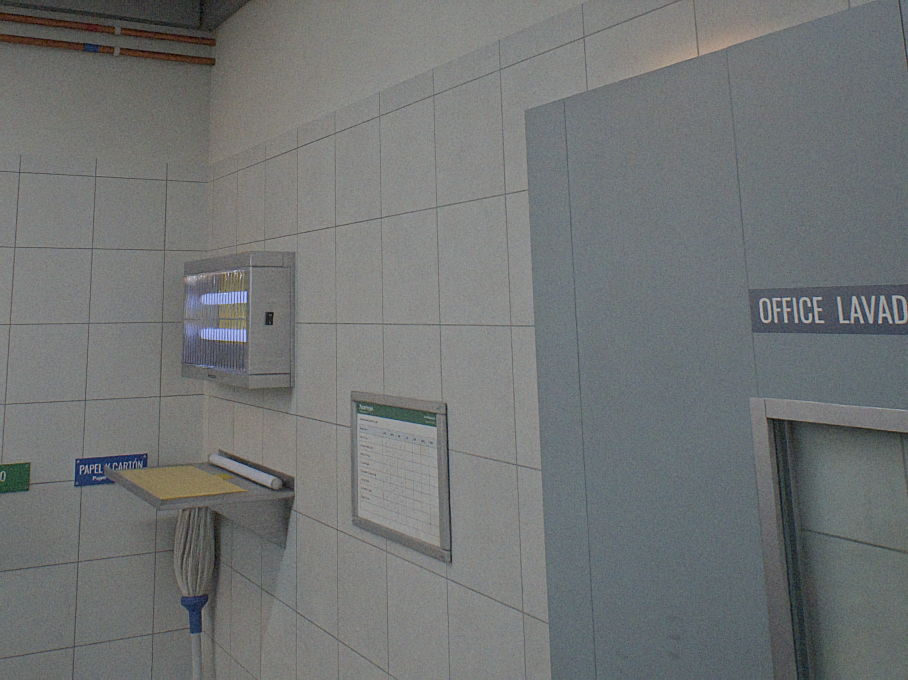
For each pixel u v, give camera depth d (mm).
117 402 2538
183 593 2422
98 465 2483
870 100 897
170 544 2533
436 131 1661
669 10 1189
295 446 2075
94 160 2630
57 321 2507
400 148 1770
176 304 2659
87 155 2626
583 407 1213
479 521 1454
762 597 956
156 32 2742
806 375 933
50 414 2457
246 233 2452
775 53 997
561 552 1227
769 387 969
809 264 940
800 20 1017
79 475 2458
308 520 1986
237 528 2338
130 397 2556
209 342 2514
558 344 1267
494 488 1428
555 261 1287
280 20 2370
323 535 1919
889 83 881
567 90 1353
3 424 2403
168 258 2673
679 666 1042
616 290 1178
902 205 861
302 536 2006
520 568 1358
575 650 1189
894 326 857
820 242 931
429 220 1657
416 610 1590
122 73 2714
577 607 1193
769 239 984
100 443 2500
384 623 1679
